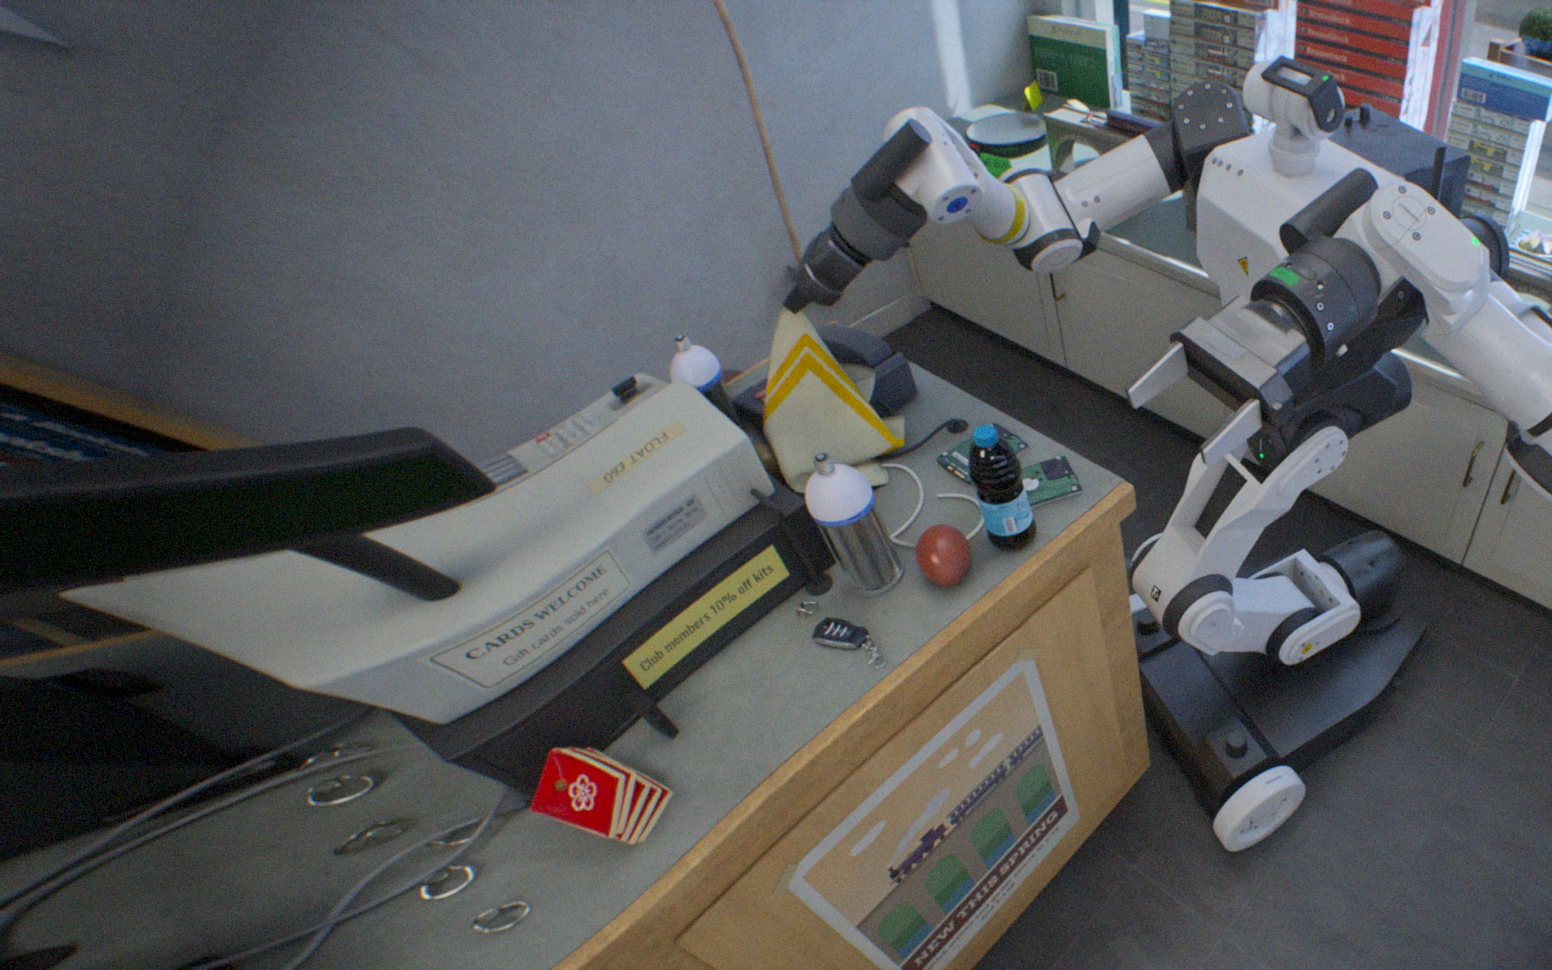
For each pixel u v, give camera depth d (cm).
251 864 71.9
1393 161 99.6
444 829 70.9
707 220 214.3
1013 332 268.9
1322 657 178.4
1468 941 155.2
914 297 291.4
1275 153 95.9
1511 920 157.9
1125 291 222.6
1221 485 136.5
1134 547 222.0
